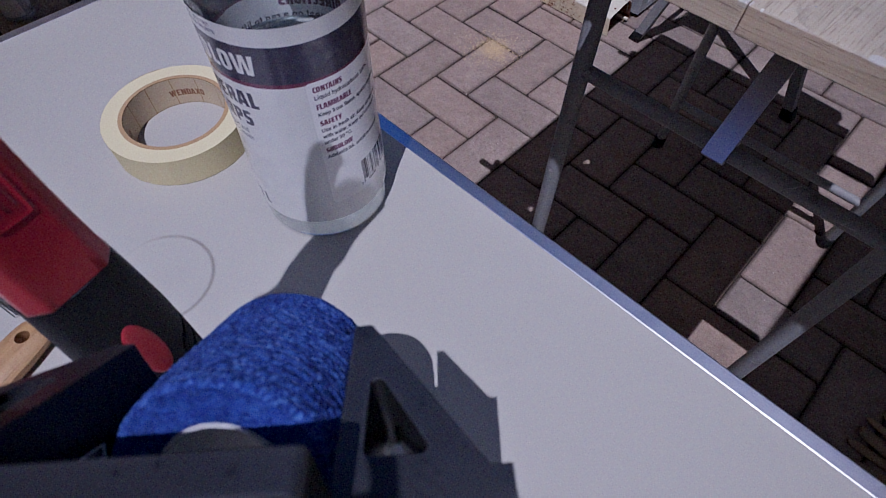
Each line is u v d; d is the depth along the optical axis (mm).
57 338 155
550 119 1424
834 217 523
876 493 283
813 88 1506
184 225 369
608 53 1576
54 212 133
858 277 541
